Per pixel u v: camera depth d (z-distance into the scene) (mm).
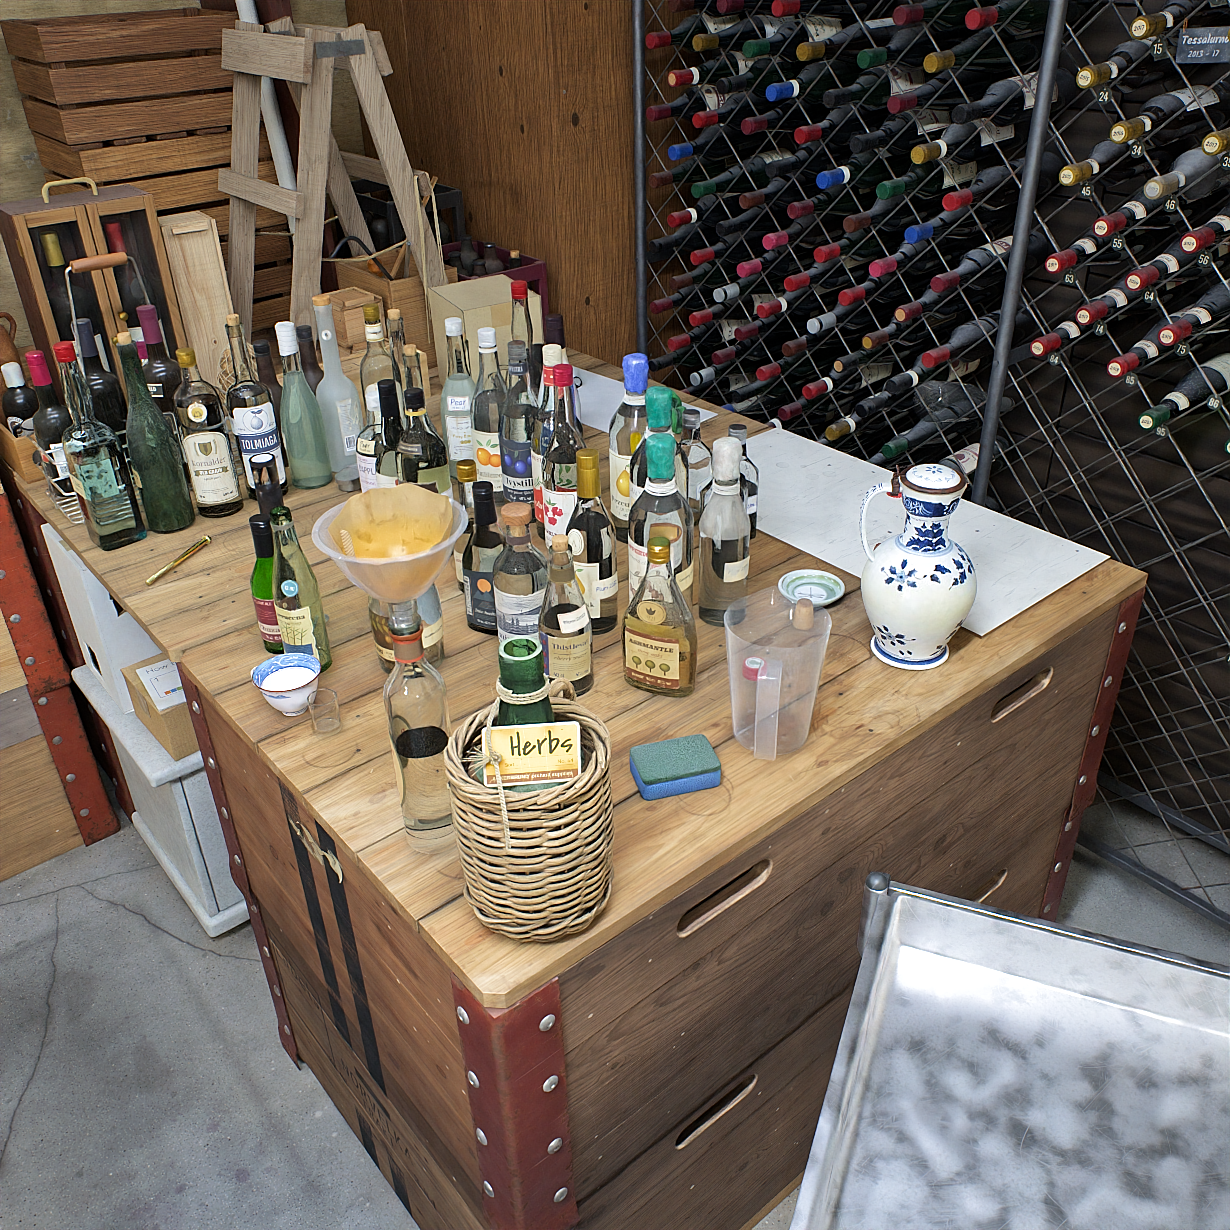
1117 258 1914
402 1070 1419
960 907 1255
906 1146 1098
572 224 2595
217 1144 1869
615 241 2695
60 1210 1779
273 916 1701
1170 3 1653
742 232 2518
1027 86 1837
